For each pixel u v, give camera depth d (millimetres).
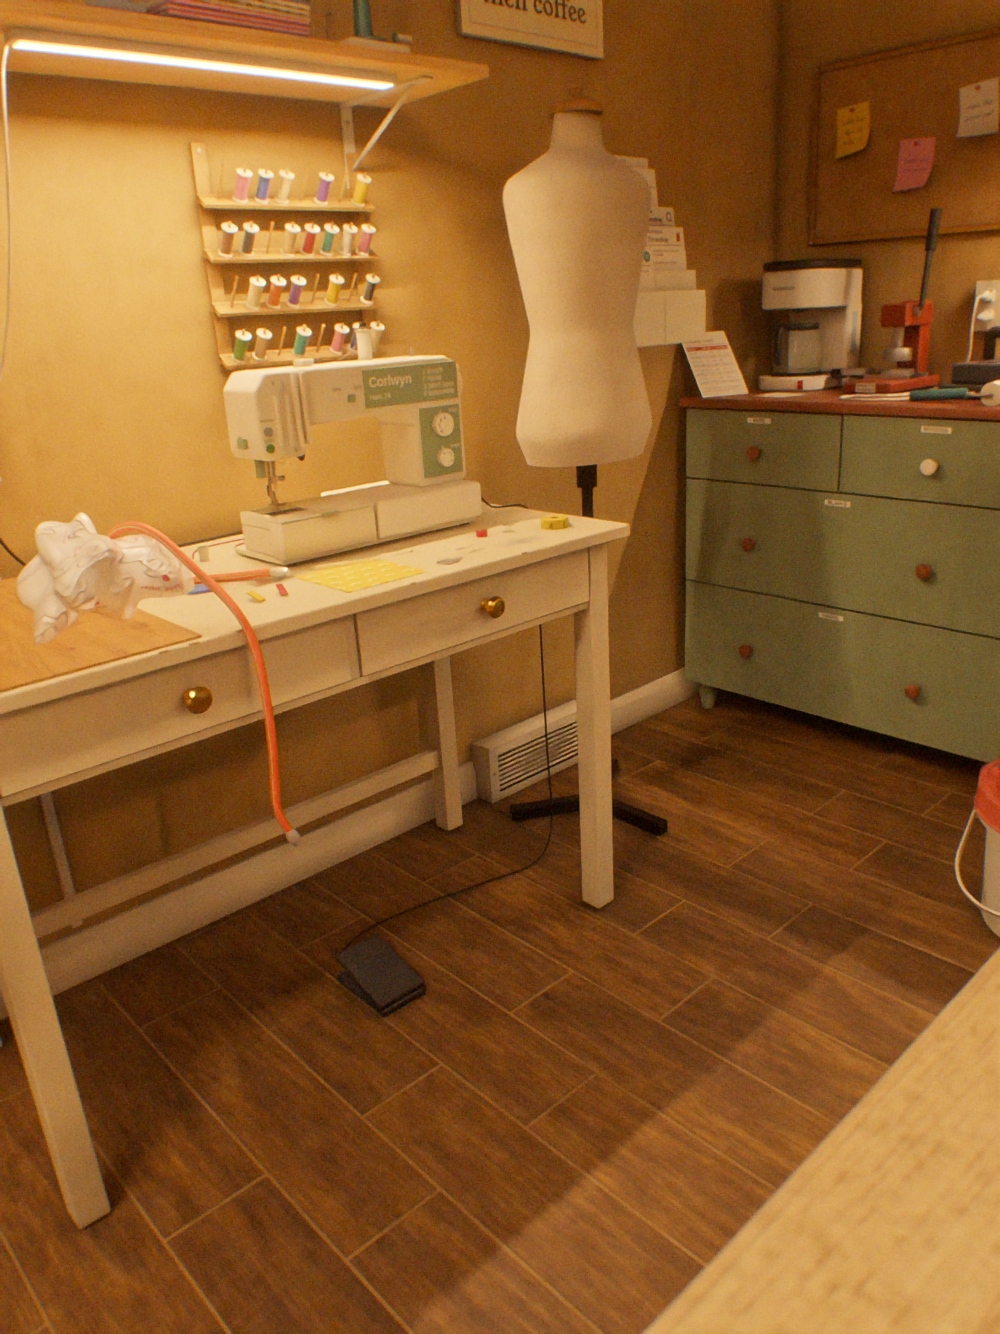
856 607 2303
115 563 1155
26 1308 1148
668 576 2691
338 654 1336
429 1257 1194
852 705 2382
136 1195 1301
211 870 1897
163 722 1181
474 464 2132
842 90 2440
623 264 1825
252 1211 1269
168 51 1309
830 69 2441
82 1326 1124
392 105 1776
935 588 2149
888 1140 225
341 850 2093
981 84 2206
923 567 2124
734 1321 186
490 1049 1536
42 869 1665
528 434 1880
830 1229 204
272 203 1655
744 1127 1359
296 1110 1434
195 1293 1160
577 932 1815
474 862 2068
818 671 2427
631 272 1853
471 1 1851
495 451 2165
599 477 2415
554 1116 1399
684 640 2806
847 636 2342
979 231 2297
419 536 1643
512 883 1984
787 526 2381
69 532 1188
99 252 1515
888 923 1785
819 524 2316
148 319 1590
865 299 2555
